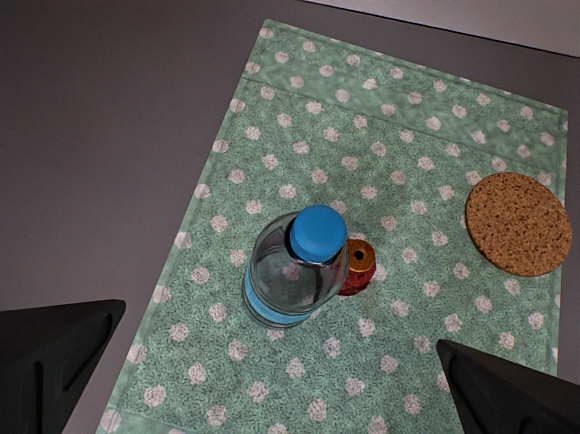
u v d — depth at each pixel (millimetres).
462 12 467
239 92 427
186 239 368
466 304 375
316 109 429
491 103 456
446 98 452
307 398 334
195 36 450
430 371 351
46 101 405
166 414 319
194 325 344
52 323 87
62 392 87
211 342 341
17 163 380
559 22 460
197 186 386
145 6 457
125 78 423
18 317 89
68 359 89
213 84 432
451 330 365
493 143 438
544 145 444
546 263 390
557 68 490
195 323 345
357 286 320
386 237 389
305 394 335
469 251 393
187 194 387
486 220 399
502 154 434
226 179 392
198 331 343
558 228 404
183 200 385
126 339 339
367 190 403
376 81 450
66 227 365
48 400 81
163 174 391
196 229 372
